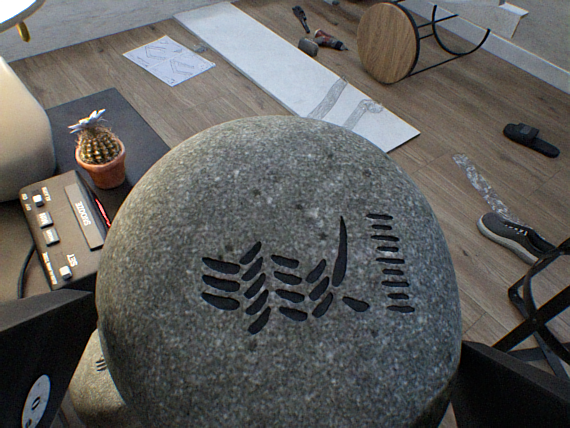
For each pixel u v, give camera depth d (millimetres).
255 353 82
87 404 288
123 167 563
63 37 2256
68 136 630
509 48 2508
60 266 412
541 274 1546
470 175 1847
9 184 514
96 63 2209
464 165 1904
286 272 88
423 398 84
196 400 81
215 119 1981
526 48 2446
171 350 84
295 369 81
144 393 87
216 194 97
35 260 490
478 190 1807
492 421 83
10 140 480
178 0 2540
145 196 103
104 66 2197
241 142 105
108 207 549
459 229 1657
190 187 99
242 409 80
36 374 73
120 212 109
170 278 89
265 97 2123
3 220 523
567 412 65
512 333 1169
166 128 1915
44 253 420
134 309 90
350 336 84
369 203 96
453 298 94
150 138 640
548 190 1840
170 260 91
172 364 84
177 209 96
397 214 96
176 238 93
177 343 84
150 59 2262
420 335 86
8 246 499
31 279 474
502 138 2054
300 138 105
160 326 86
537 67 2433
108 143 523
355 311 86
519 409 76
